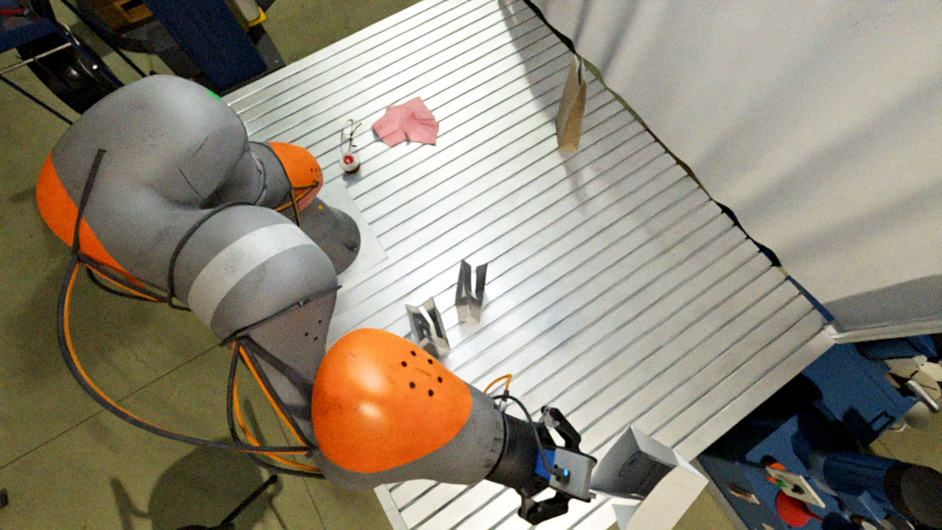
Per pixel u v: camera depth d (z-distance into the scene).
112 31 2.612
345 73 1.427
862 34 0.736
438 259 1.191
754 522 1.535
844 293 1.054
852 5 0.734
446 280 1.170
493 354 1.099
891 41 0.705
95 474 1.827
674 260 1.180
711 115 1.106
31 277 2.142
